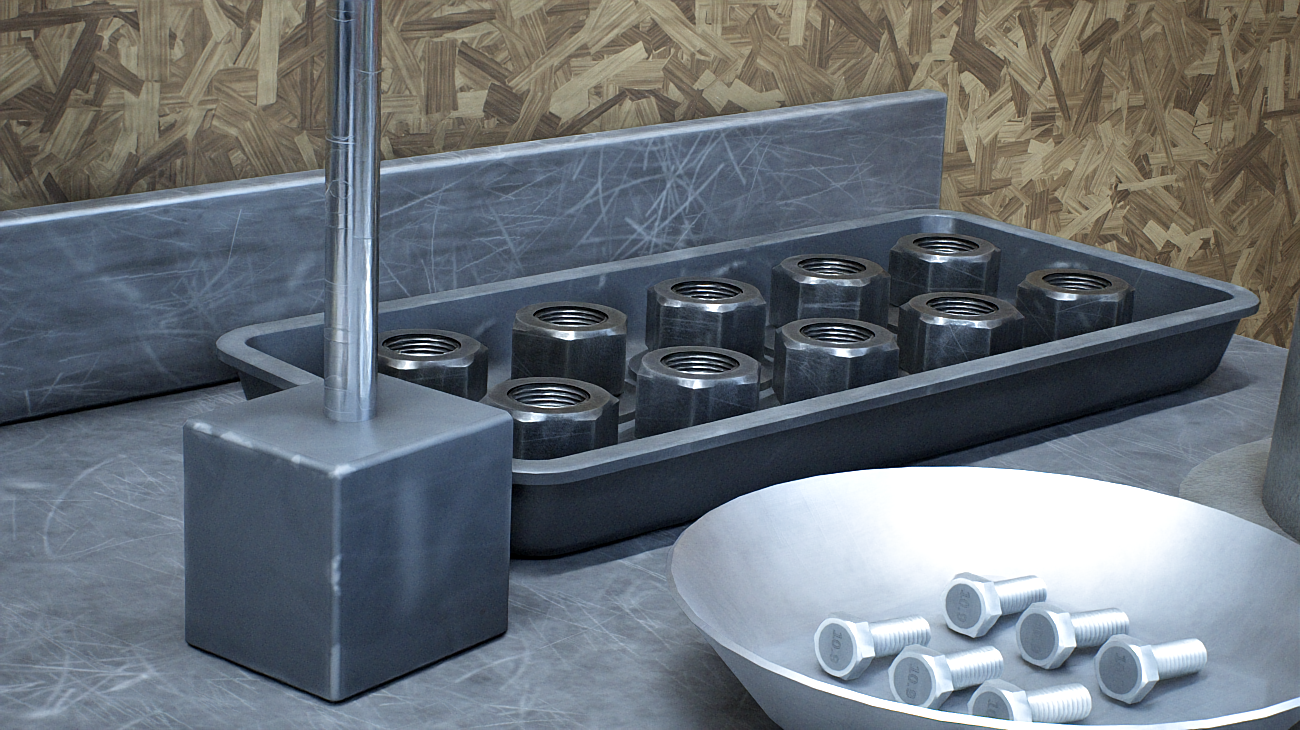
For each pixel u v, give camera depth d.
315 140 0.800
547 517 0.638
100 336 0.745
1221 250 1.137
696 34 0.896
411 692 0.570
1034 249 0.879
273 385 0.703
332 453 0.553
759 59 0.919
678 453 0.652
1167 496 0.609
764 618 0.576
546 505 0.636
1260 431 0.779
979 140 1.010
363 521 0.553
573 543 0.648
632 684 0.579
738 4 0.906
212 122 0.773
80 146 0.745
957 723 0.483
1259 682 0.558
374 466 0.552
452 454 0.572
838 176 0.936
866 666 0.548
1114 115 1.063
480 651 0.593
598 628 0.609
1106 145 1.065
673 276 0.830
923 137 0.962
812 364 0.737
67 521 0.662
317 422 0.573
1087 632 0.564
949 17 0.981
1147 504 0.610
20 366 0.730
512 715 0.560
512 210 0.837
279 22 0.781
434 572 0.576
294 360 0.737
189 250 0.759
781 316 0.823
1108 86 1.056
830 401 0.689
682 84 0.897
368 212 0.562
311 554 0.554
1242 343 0.873
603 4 0.864
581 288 0.805
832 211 0.939
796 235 0.866
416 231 0.813
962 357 0.772
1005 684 0.518
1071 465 0.741
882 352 0.739
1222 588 0.587
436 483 0.570
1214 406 0.802
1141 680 0.539
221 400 0.764
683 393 0.699
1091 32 1.040
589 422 0.667
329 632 0.555
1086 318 0.806
